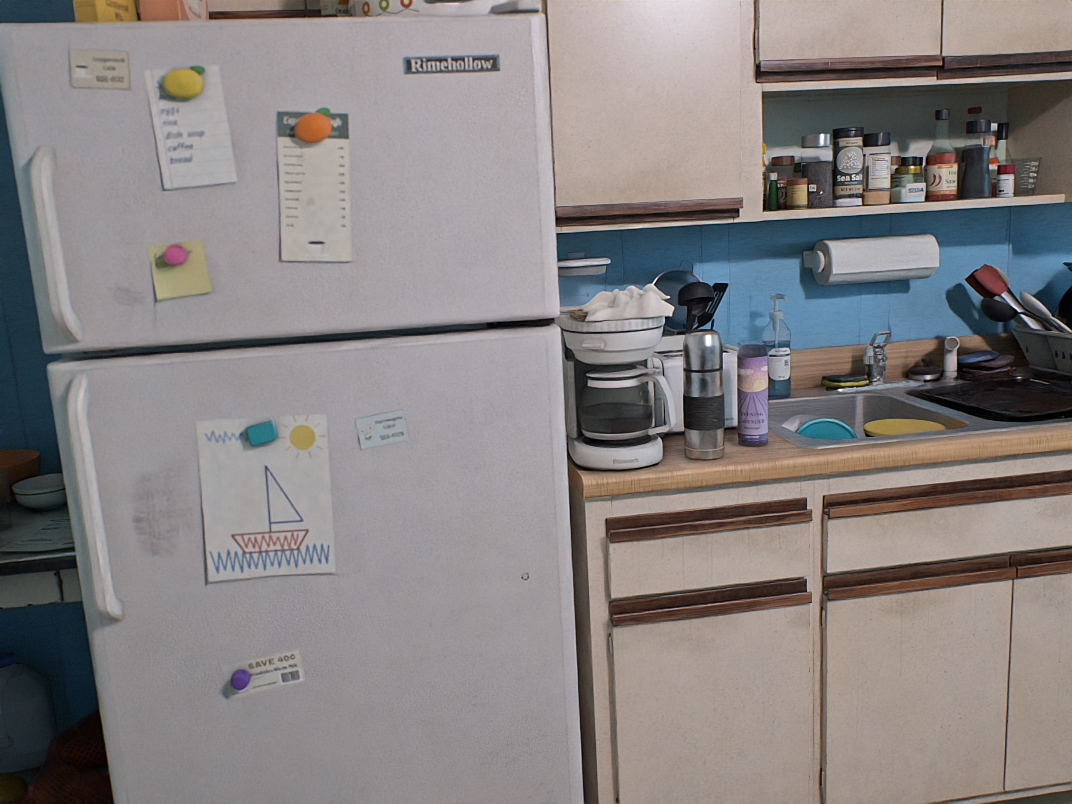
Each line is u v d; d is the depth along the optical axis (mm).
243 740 1489
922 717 1909
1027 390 2229
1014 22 1987
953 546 1847
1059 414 1954
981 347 2452
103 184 1307
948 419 2009
